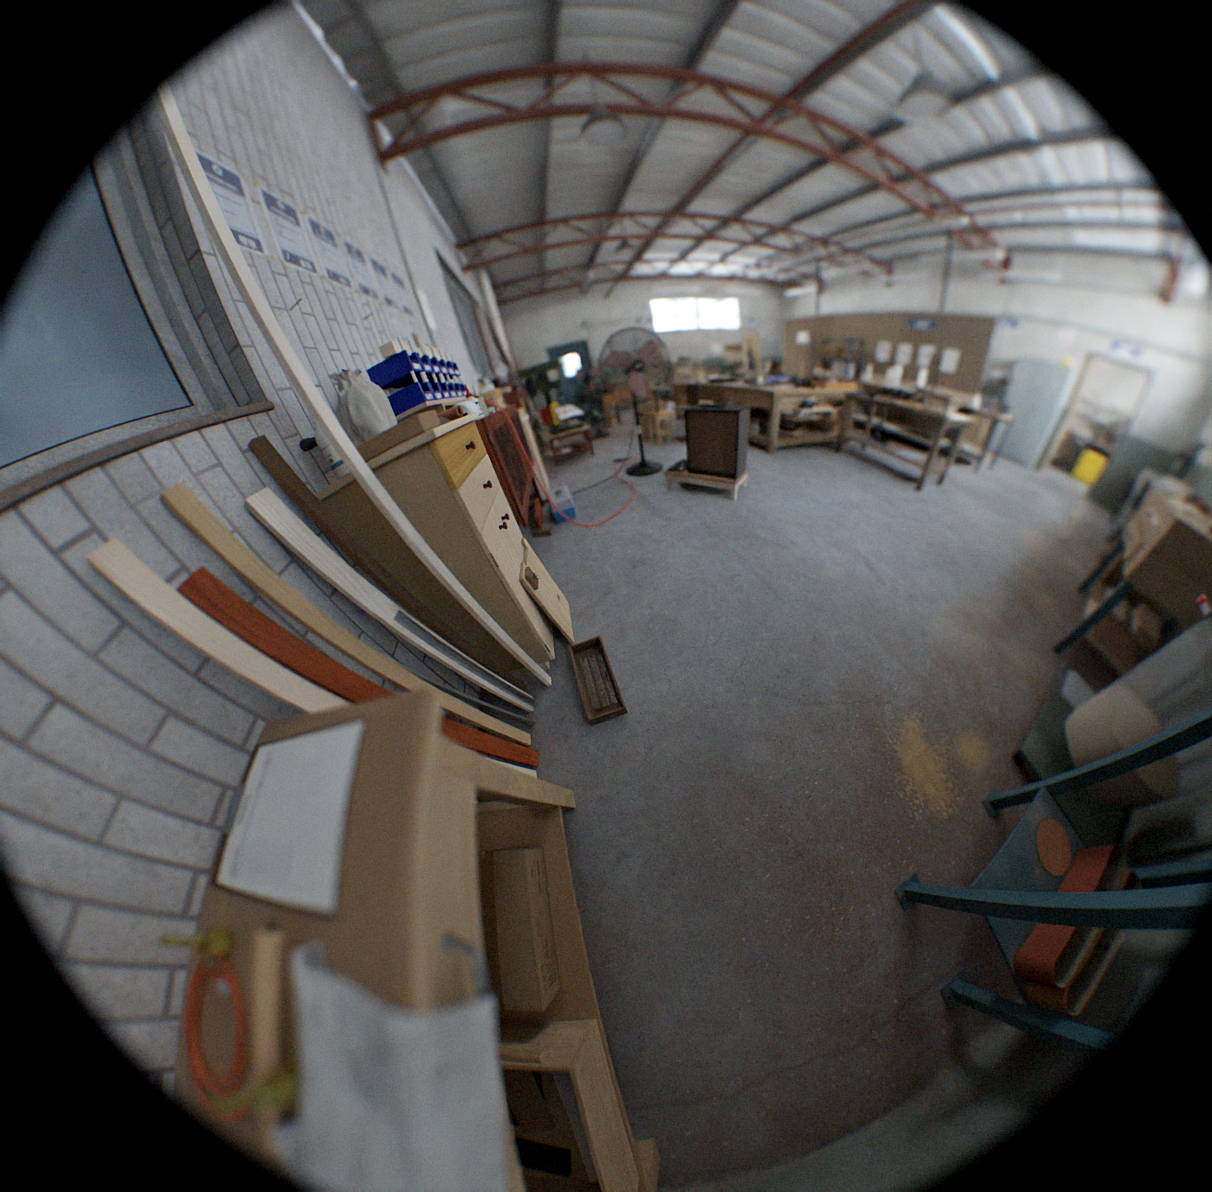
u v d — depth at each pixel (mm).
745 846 559
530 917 350
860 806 529
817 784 623
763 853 531
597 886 548
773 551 1445
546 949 325
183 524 161
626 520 1984
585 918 481
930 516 1397
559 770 832
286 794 168
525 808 623
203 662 177
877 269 2608
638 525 1900
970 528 1205
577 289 4779
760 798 647
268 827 134
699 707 915
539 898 411
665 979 334
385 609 574
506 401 2349
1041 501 1186
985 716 511
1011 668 556
